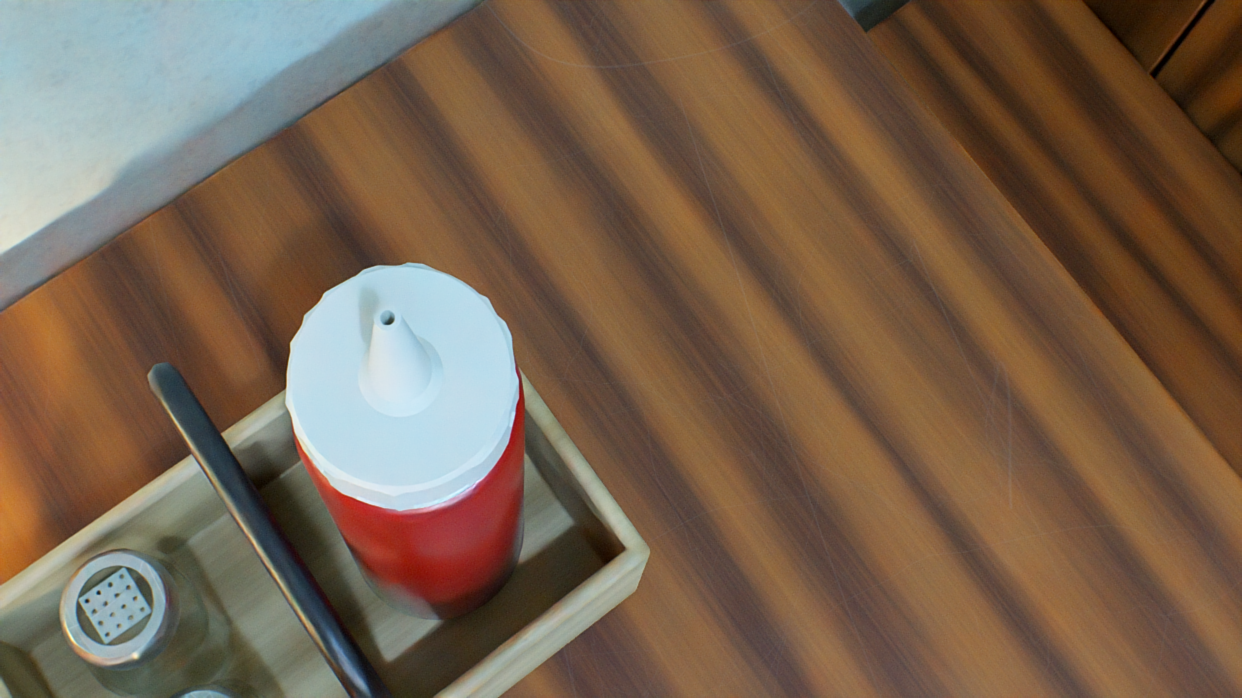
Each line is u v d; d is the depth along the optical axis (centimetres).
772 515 62.6
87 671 58.7
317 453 41.2
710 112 68.2
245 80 68.0
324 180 66.3
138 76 62.5
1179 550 62.9
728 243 66.3
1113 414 64.6
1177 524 63.2
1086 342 65.6
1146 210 100.5
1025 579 62.2
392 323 38.7
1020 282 66.3
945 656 61.1
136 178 68.6
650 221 66.4
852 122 68.4
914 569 62.1
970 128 101.8
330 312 42.4
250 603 59.8
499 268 65.4
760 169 67.4
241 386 63.2
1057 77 103.3
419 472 41.1
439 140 67.2
